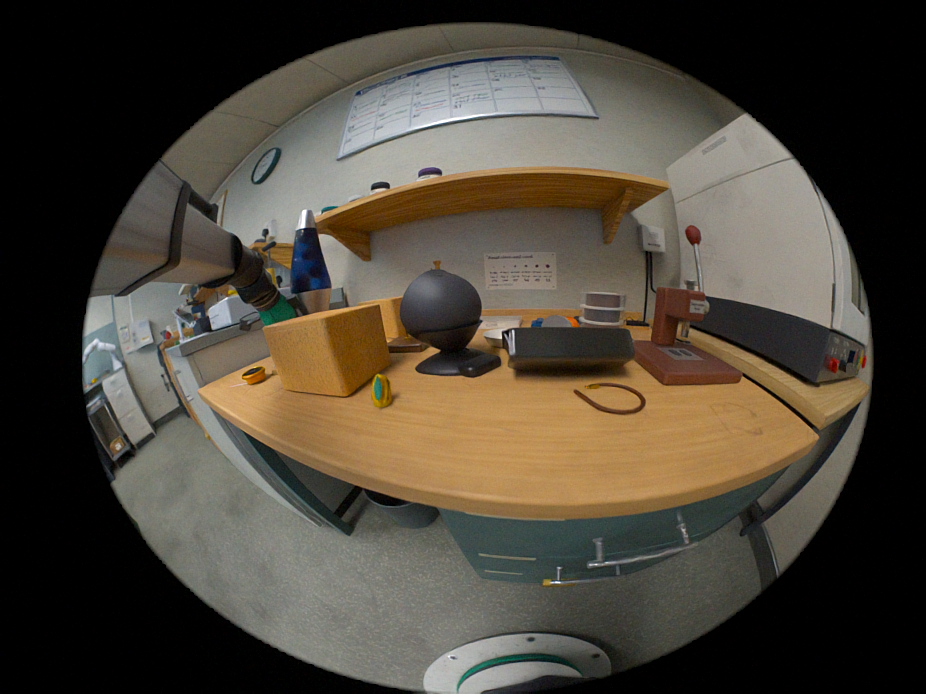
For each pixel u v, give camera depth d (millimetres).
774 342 159
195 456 666
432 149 470
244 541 323
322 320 192
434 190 386
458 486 116
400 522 595
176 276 68
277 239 712
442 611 281
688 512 107
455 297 252
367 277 720
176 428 845
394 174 531
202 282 121
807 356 86
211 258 97
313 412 198
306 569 334
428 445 155
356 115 366
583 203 453
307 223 303
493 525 146
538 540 152
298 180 560
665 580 230
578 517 103
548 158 434
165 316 897
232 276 154
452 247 626
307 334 200
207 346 278
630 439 139
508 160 461
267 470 402
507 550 180
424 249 643
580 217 510
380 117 382
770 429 87
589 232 524
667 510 108
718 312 309
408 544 554
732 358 235
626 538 137
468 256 630
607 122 294
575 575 251
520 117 358
